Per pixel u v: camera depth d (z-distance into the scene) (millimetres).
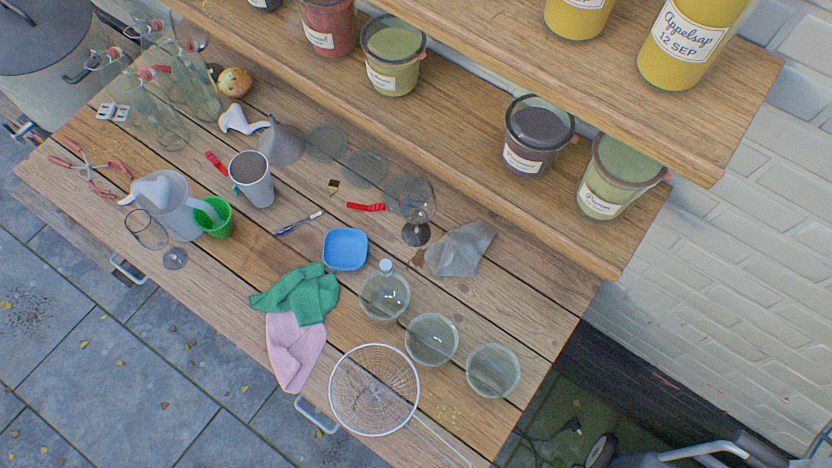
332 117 1545
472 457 1213
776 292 1057
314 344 1301
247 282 1387
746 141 838
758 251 1002
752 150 841
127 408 2098
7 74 1567
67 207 1438
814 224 877
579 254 944
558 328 1322
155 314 2235
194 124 1535
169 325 2219
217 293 1352
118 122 1537
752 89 681
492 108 1054
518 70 692
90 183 1423
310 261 1395
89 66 1643
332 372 1204
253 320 1327
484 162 1009
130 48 2112
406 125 1039
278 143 1456
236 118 1510
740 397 1447
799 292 1016
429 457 1213
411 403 1275
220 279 1366
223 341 2195
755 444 933
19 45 1581
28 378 2138
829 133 748
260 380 2139
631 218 968
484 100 1061
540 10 728
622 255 942
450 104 1057
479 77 1082
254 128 1505
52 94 1673
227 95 1522
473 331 1318
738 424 1576
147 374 2146
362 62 1094
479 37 696
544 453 2042
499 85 1073
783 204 886
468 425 1238
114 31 2143
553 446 2051
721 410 1578
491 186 991
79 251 2338
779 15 669
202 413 2092
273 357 1276
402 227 1420
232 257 1388
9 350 2178
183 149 1505
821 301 1000
